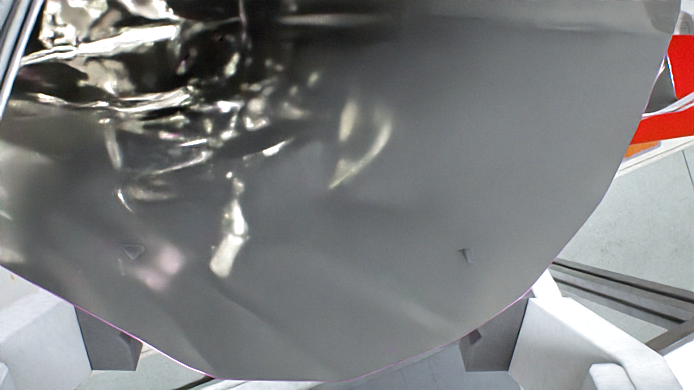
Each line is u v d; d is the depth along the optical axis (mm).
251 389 1175
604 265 1388
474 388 1107
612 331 92
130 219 132
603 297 873
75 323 96
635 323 1393
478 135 134
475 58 147
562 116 119
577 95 118
